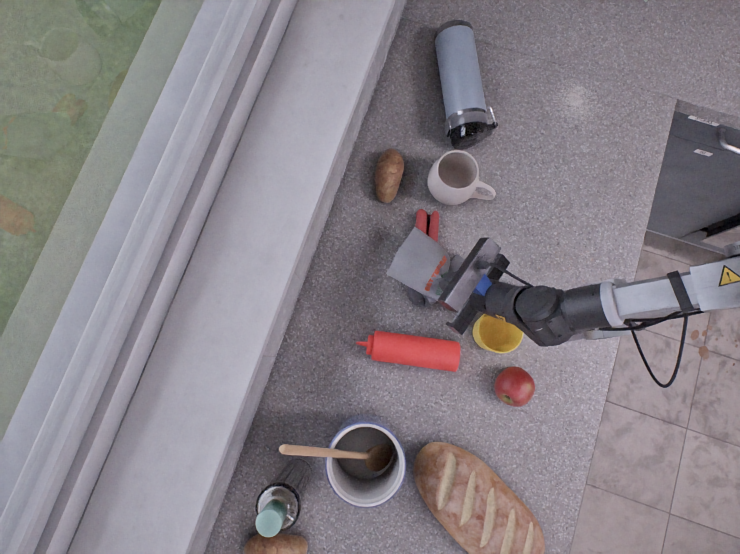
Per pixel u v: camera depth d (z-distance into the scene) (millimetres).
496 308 746
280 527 625
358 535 881
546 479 897
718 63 1058
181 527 727
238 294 795
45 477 653
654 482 1741
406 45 1074
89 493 733
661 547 1700
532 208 998
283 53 879
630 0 1090
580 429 913
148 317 736
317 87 865
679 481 1741
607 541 1705
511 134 1030
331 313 960
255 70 821
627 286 622
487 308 764
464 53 978
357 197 1006
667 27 1076
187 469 743
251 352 776
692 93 1045
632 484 1741
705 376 1811
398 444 758
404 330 952
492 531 798
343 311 961
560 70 1058
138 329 730
